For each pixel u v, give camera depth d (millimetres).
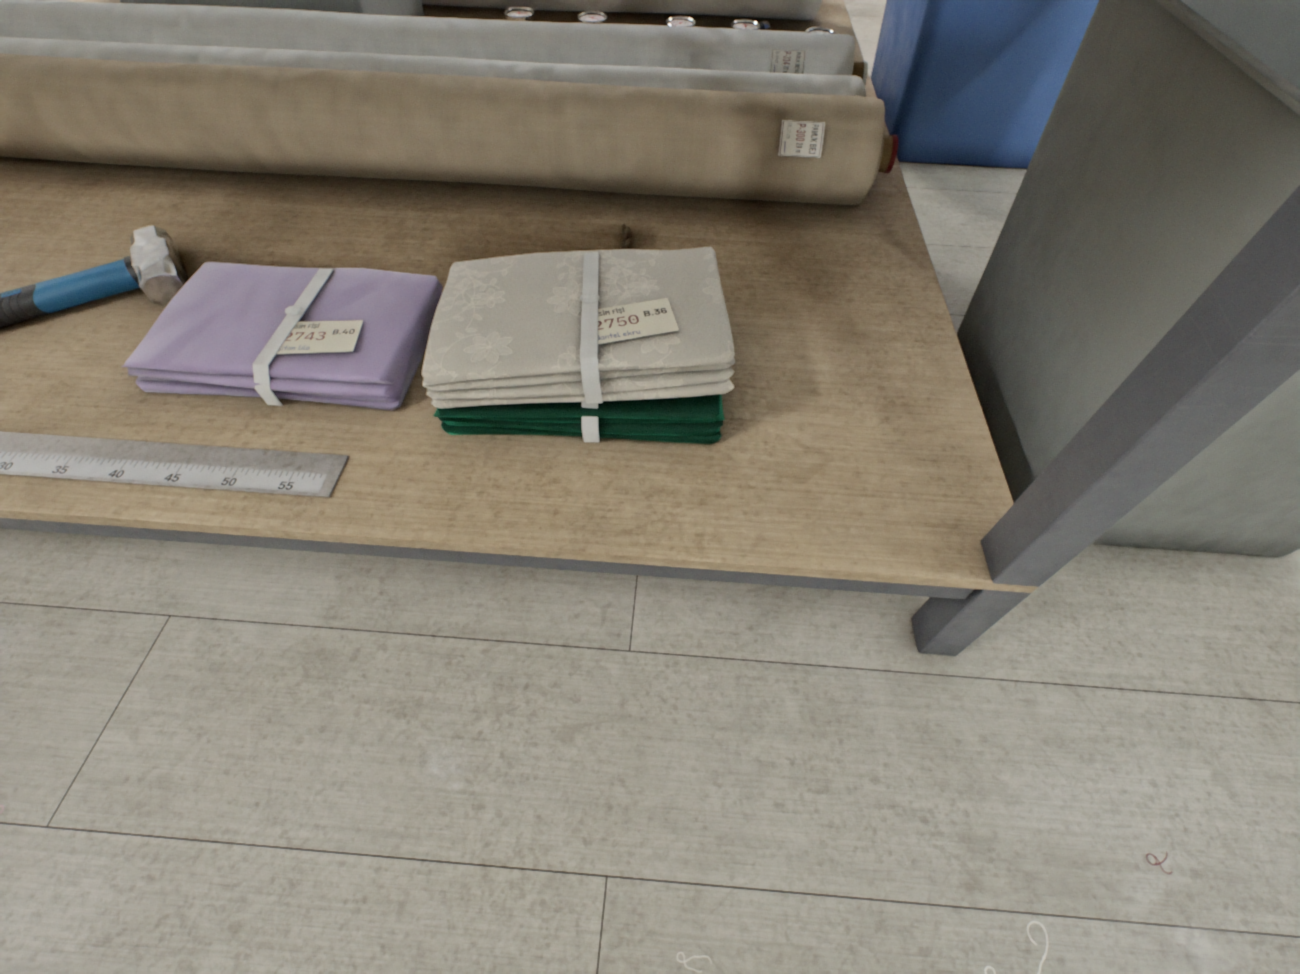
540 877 489
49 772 527
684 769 538
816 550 490
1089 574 662
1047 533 415
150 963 452
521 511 507
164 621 611
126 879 483
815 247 744
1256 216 384
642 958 459
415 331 592
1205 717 573
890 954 464
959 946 467
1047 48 1022
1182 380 309
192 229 742
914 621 617
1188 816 523
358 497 512
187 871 487
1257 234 273
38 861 489
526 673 586
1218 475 558
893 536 499
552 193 807
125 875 484
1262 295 269
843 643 610
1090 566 668
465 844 501
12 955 454
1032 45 1020
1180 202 446
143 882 482
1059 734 562
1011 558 451
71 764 532
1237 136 400
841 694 580
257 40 884
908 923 475
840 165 719
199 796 519
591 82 807
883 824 516
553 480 526
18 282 675
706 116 707
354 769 533
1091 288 546
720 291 540
